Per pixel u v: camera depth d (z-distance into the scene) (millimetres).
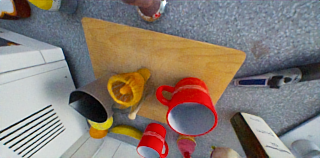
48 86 259
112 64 243
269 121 251
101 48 226
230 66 185
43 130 283
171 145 415
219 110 267
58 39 264
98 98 177
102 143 477
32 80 226
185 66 204
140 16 185
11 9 223
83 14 215
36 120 259
